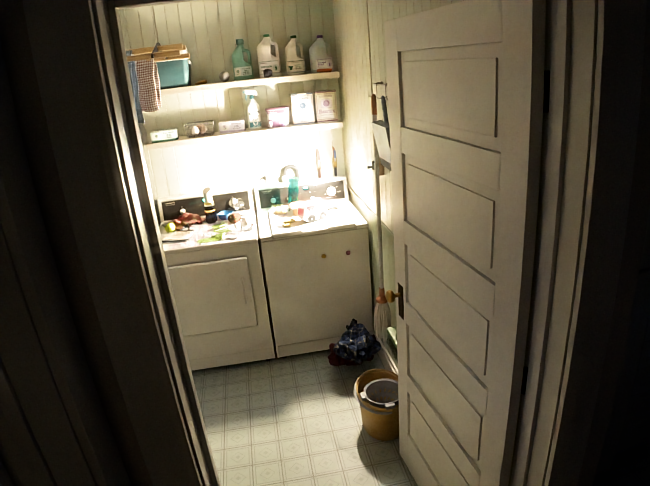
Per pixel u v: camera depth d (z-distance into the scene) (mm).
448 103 1358
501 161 1144
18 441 749
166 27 3105
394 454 2394
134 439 939
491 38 1088
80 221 757
